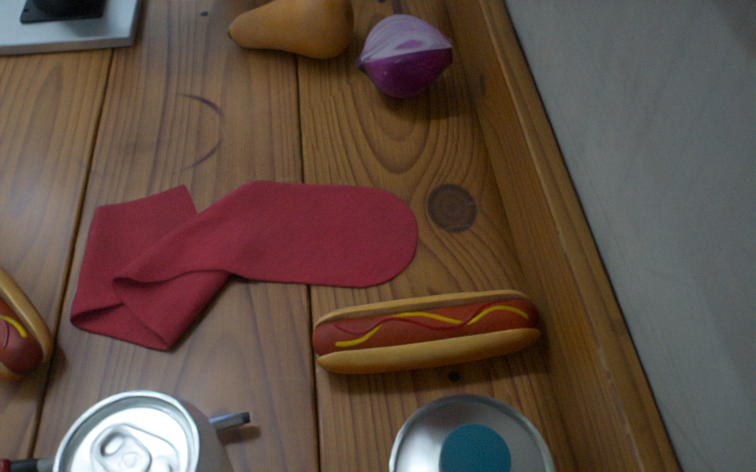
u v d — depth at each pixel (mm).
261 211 542
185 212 545
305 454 427
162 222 537
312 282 503
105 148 593
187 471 269
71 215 547
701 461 314
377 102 624
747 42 252
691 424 320
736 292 274
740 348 275
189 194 559
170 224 536
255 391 453
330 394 451
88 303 484
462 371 460
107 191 563
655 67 323
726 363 286
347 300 496
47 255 524
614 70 369
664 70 315
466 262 515
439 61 590
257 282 506
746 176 260
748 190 260
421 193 557
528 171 468
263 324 484
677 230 317
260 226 531
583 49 410
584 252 408
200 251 511
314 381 464
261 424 439
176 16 708
